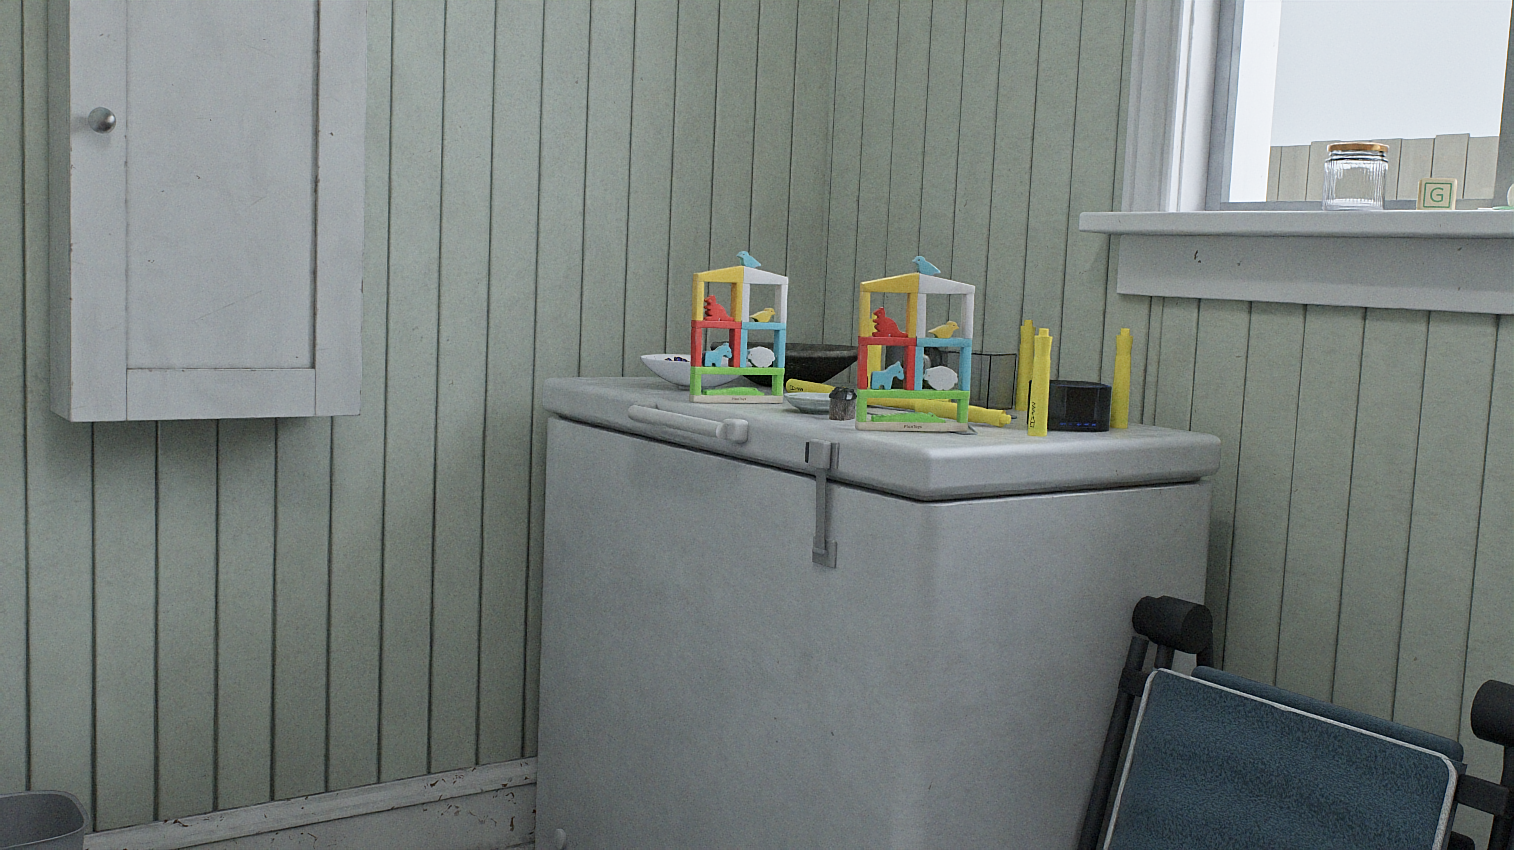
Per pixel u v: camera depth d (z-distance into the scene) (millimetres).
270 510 2285
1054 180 2353
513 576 2542
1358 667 1937
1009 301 2441
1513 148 1806
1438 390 1838
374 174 2322
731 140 2702
